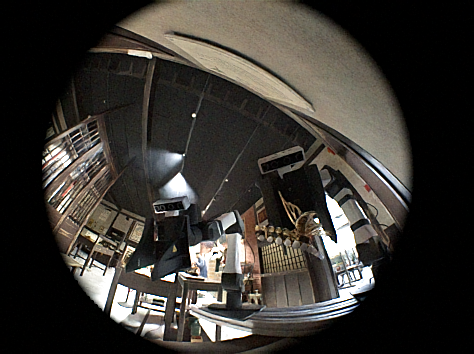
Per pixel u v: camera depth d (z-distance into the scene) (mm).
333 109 235
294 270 1375
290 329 113
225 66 420
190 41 206
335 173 333
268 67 265
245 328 157
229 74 632
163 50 501
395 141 83
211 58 352
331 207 5965
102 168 1364
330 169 350
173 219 206
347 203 264
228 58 274
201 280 790
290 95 347
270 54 178
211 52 266
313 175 148
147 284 569
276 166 199
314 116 502
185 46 262
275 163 197
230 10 77
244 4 59
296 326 110
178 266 148
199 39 227
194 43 214
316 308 158
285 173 183
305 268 1230
